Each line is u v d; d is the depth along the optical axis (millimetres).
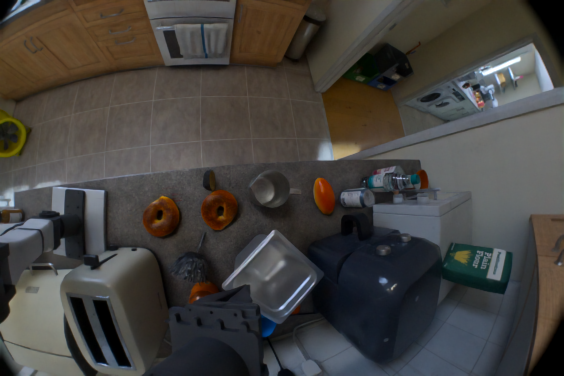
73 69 742
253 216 458
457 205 391
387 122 2004
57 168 858
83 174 951
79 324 154
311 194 516
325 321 500
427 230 368
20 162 685
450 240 358
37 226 148
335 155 1657
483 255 246
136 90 1116
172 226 370
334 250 382
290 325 468
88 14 438
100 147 1010
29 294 152
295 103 1561
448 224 353
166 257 380
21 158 690
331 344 391
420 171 683
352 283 290
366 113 1873
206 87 1309
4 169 588
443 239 339
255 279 431
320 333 448
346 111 1762
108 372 152
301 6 787
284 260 468
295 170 505
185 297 384
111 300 184
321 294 414
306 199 510
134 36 754
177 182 404
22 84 508
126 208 357
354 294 279
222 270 422
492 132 376
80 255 284
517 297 205
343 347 369
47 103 795
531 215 227
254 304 113
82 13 406
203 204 400
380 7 678
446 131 573
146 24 706
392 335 211
